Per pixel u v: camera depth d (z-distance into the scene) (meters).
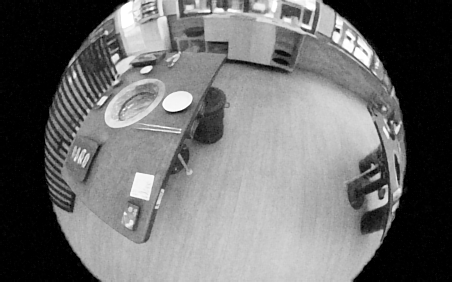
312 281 0.698
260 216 1.037
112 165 0.453
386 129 0.628
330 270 0.718
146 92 0.728
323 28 1.260
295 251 0.882
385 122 0.673
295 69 2.150
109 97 0.664
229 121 1.476
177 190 1.125
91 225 0.867
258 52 1.784
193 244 0.925
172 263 0.834
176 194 1.109
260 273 0.809
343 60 1.624
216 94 1.027
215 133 1.225
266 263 0.850
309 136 1.414
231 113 1.531
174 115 0.568
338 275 0.643
